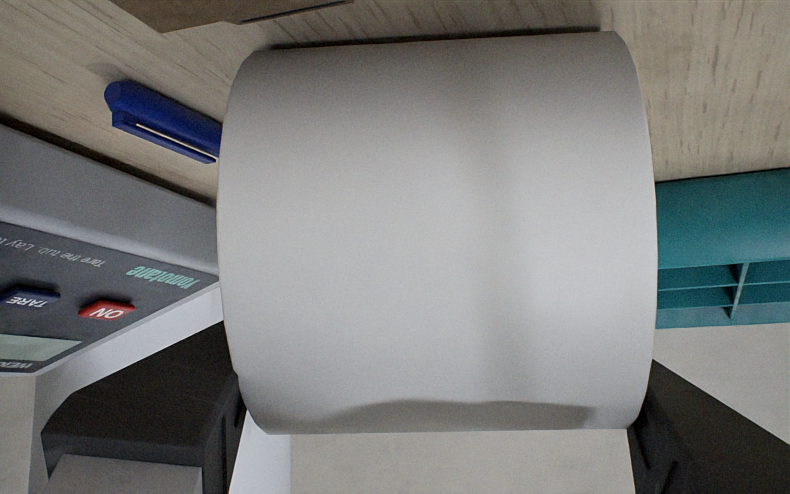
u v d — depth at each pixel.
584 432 0.689
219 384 0.146
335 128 0.148
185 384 0.144
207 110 0.227
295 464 0.775
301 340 0.148
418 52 0.162
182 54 0.190
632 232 0.139
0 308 0.274
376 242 0.143
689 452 0.142
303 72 0.159
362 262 0.143
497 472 0.708
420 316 0.144
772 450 0.145
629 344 0.144
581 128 0.144
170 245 0.288
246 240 0.144
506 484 0.704
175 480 0.125
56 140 0.249
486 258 0.141
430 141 0.145
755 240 0.293
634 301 0.141
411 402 0.156
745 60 0.200
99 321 0.321
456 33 0.182
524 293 0.142
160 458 0.127
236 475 0.434
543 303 0.142
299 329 0.147
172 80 0.205
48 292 0.272
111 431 0.127
